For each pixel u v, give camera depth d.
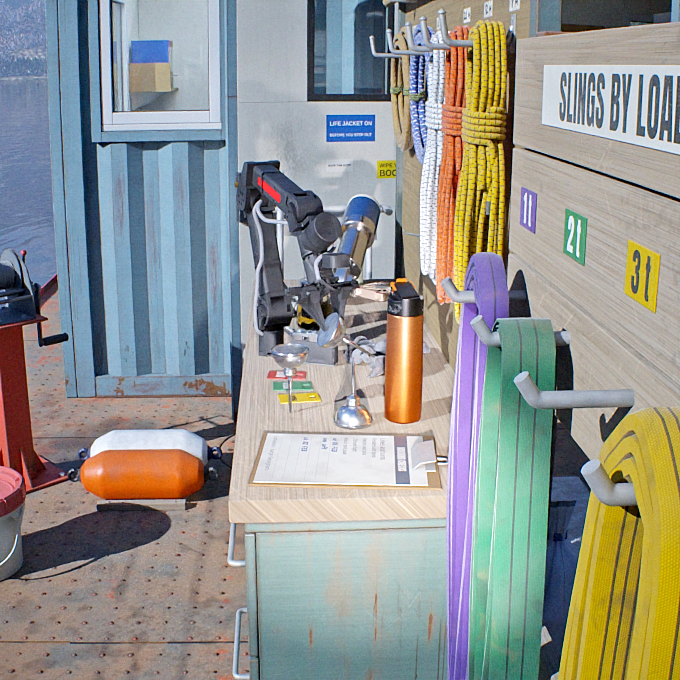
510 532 1.034
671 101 0.737
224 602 2.678
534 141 1.166
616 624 0.717
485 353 1.159
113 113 4.013
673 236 0.749
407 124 2.500
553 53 1.069
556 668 1.117
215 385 4.377
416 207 2.619
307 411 1.841
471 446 1.218
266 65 3.673
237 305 3.893
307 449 1.644
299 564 1.502
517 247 1.265
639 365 0.829
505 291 1.174
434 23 2.253
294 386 1.978
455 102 1.684
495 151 1.484
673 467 0.602
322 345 1.891
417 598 1.536
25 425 3.365
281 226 2.934
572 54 0.998
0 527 2.702
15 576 2.775
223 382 4.376
